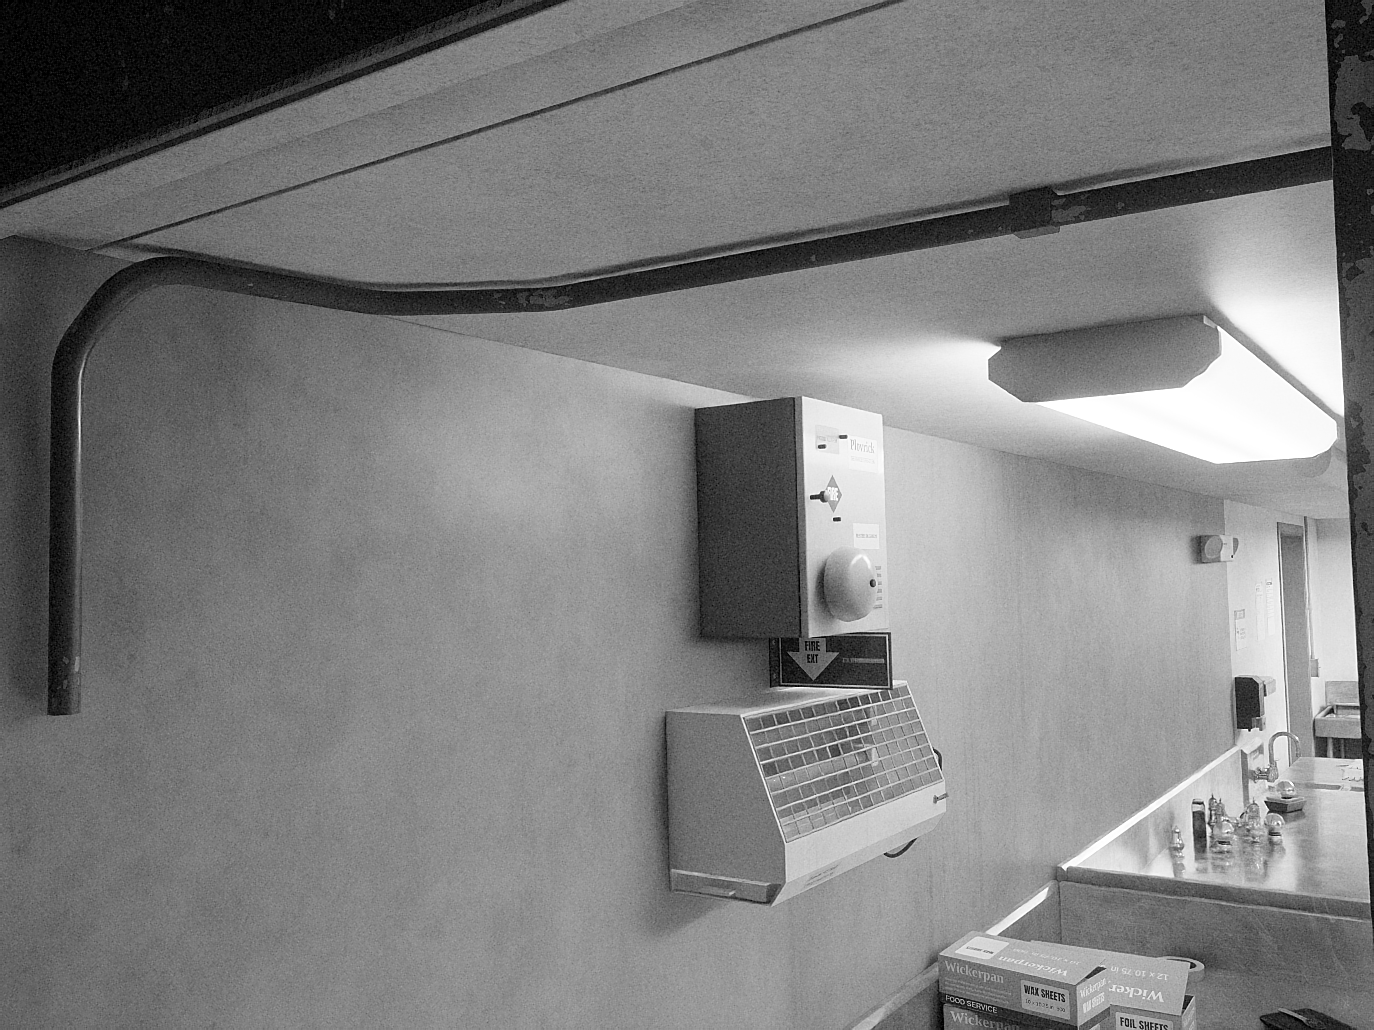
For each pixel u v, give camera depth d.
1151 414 1.686
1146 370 1.429
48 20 0.875
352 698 1.257
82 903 1.012
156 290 1.094
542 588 1.513
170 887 1.078
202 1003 1.099
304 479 1.219
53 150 0.867
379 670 1.288
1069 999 2.215
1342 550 7.822
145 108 0.804
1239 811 4.595
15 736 0.973
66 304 1.025
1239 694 5.300
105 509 1.044
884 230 0.994
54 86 0.868
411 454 1.341
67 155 0.856
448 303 1.172
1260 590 5.977
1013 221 0.938
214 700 1.123
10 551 0.977
